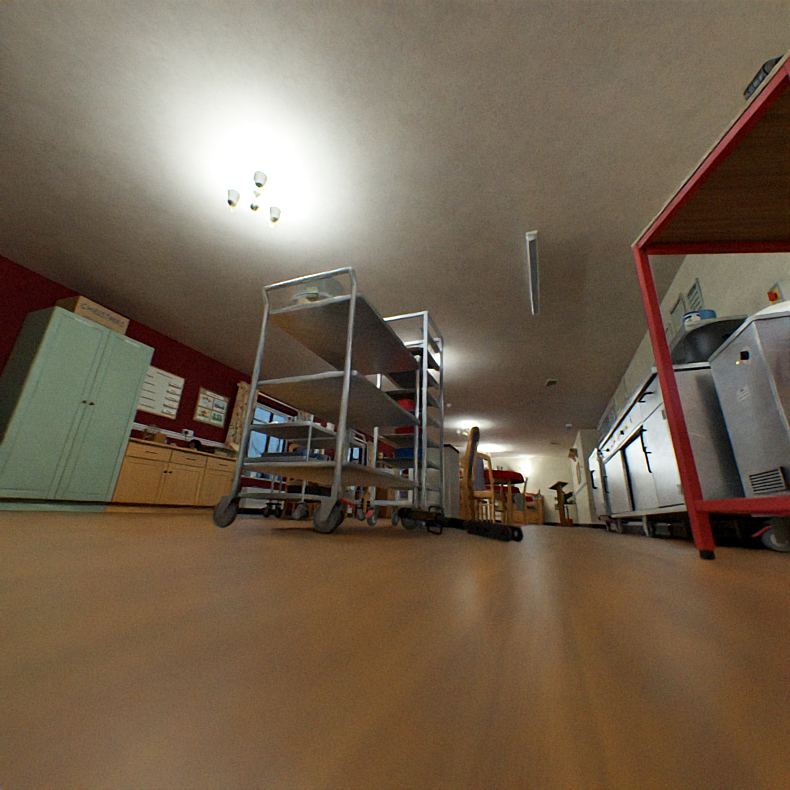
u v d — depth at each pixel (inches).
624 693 5.87
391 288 152.92
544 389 261.54
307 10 70.34
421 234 123.19
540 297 154.96
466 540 45.79
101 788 3.50
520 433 394.89
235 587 12.46
